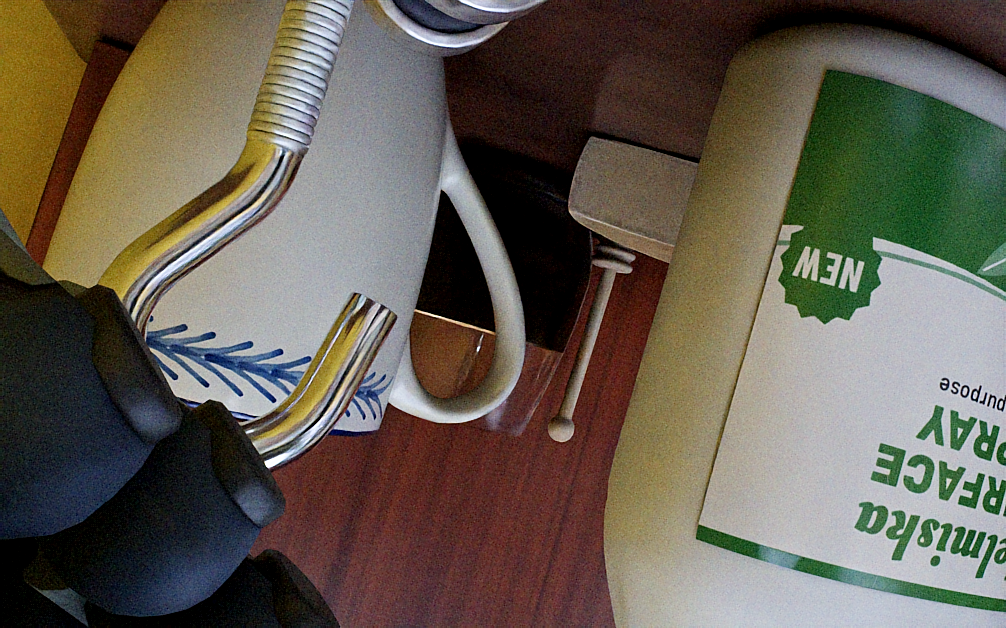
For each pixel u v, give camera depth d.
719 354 0.172
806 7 0.178
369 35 0.218
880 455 0.168
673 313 0.185
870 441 0.168
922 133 0.169
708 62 0.221
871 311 0.167
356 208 0.213
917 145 0.169
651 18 0.205
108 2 0.329
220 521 0.052
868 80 0.169
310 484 0.492
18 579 0.066
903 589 0.172
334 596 0.497
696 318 0.178
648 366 0.188
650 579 0.175
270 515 0.055
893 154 0.168
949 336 0.172
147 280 0.137
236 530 0.053
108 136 0.213
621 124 0.294
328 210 0.209
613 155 0.311
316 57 0.146
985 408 0.177
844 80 0.170
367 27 0.218
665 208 0.309
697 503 0.169
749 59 0.187
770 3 0.181
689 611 0.170
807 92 0.173
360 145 0.213
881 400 0.168
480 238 0.265
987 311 0.175
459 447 0.513
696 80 0.235
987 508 0.180
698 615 0.169
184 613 0.058
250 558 0.064
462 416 0.263
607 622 0.541
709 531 0.167
